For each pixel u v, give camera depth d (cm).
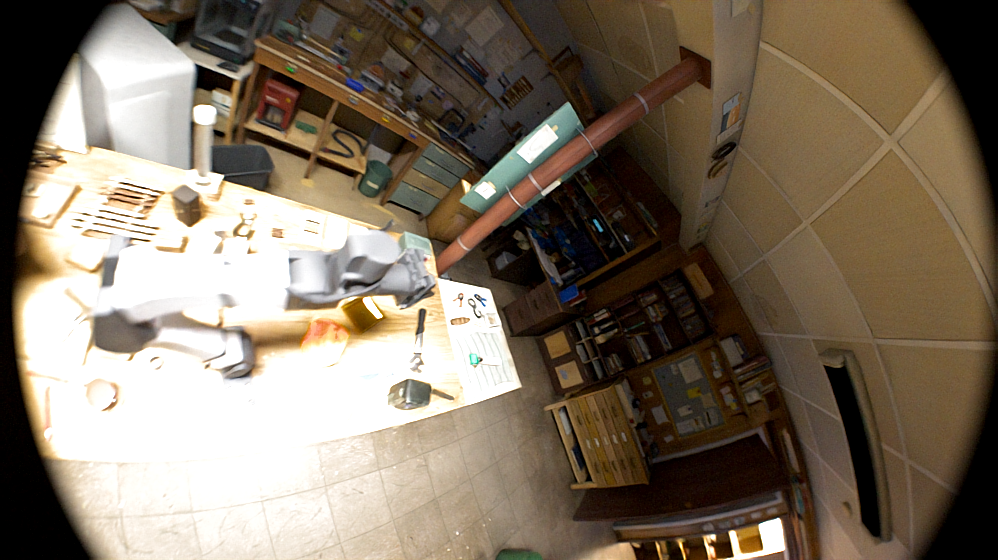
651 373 236.4
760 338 166.6
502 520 135.2
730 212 127.7
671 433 209.5
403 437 123.5
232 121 83.5
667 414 216.8
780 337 125.8
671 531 176.8
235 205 46.1
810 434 101.0
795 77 31.8
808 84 29.2
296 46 77.7
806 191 54.5
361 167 167.1
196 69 58.9
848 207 37.4
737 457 144.8
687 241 199.5
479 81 160.5
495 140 241.1
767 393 155.9
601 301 286.8
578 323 276.3
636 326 231.7
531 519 151.9
